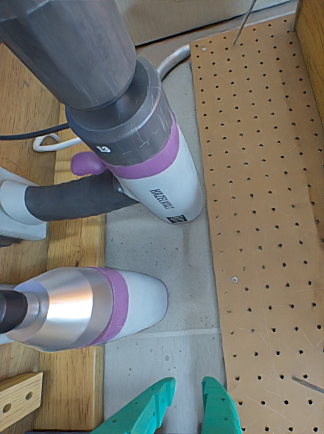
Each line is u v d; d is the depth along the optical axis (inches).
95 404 9.33
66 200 7.19
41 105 12.29
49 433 8.85
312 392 7.84
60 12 2.16
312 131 10.15
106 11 2.47
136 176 4.92
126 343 10.51
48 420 9.41
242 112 11.10
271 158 10.22
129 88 3.69
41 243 11.11
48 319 3.48
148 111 3.60
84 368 9.64
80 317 3.88
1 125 9.78
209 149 10.97
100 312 4.29
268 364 8.30
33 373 9.07
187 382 9.61
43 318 3.47
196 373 9.62
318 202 9.35
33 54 2.46
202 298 10.32
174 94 13.50
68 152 12.75
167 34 14.26
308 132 10.18
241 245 9.55
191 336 10.02
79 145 12.71
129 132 3.61
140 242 11.60
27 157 10.93
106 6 2.49
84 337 4.12
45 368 9.98
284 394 7.99
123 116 3.60
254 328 8.68
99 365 9.92
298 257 8.99
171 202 6.58
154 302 6.73
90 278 4.38
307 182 9.64
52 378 9.81
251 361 8.44
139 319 5.77
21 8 2.04
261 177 10.10
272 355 8.35
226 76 11.82
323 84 9.55
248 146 10.59
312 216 9.26
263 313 8.75
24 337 3.43
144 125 3.65
